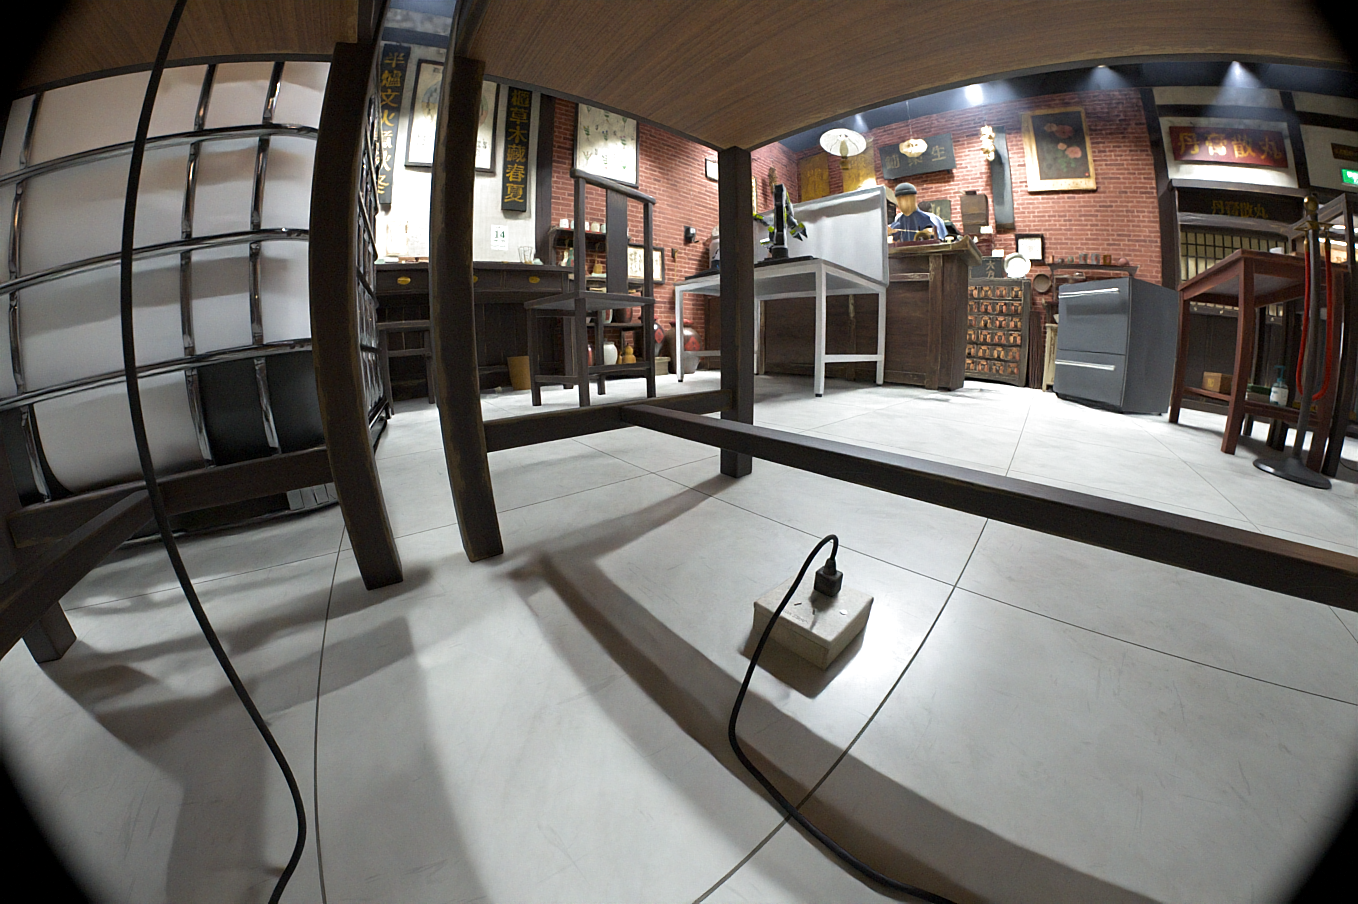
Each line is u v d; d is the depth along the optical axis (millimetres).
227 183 352
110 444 275
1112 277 2285
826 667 294
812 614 330
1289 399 606
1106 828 96
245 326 441
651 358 1880
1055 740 172
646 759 217
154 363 315
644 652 324
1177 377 1255
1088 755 149
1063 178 2368
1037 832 117
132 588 225
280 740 160
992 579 384
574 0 263
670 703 267
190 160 279
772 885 130
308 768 150
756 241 3082
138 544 309
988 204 3019
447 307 392
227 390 434
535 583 425
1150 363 1440
